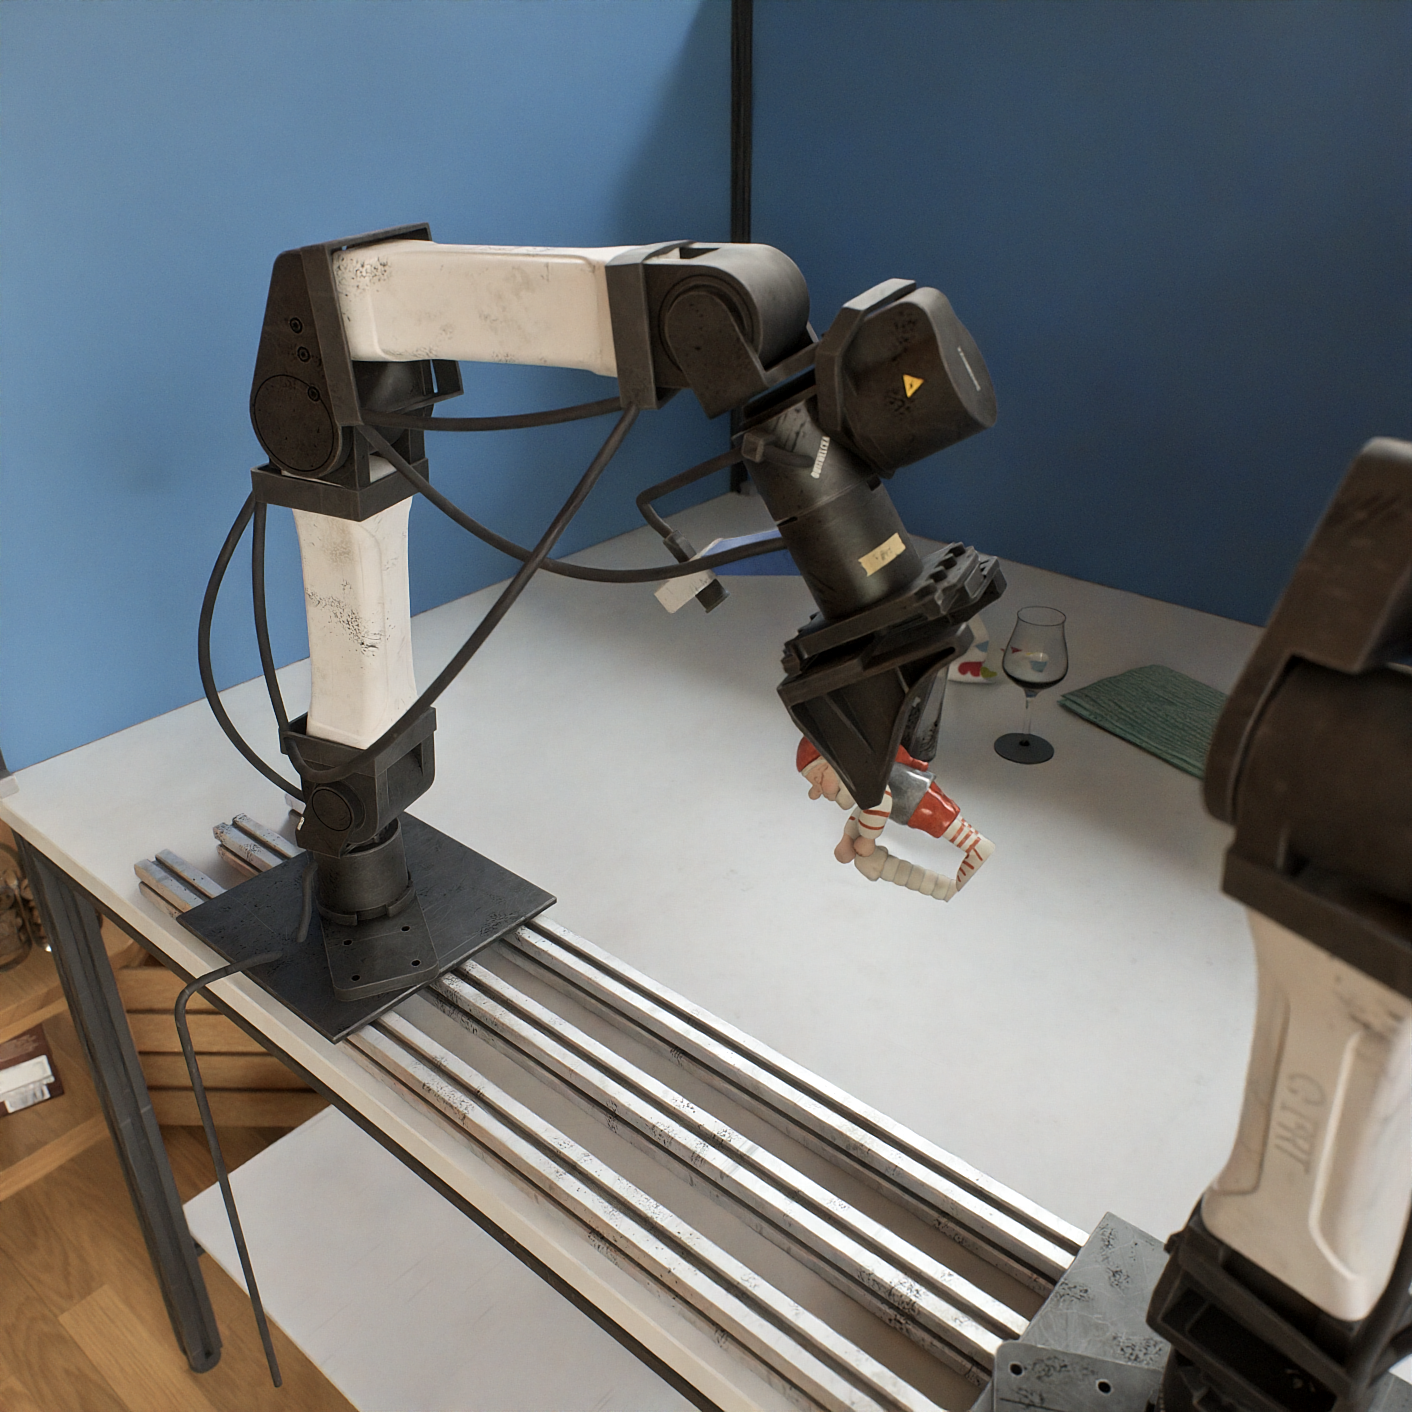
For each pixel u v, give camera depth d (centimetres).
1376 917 37.0
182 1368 153.3
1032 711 125.5
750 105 161.1
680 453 174.6
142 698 124.0
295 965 86.4
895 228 154.4
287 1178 149.8
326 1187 148.6
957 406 55.7
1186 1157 75.8
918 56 144.5
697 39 153.3
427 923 90.4
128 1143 133.4
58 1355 154.9
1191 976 90.3
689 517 176.3
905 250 154.6
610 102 146.0
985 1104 79.6
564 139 142.5
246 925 90.4
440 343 65.4
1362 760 34.2
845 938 94.3
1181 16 125.3
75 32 101.6
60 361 108.4
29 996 150.5
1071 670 133.4
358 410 66.0
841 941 94.0
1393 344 123.7
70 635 116.5
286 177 118.9
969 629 59.4
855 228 158.1
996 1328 63.1
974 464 159.3
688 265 57.2
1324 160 121.8
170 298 114.0
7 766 115.8
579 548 165.0
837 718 64.3
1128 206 135.3
